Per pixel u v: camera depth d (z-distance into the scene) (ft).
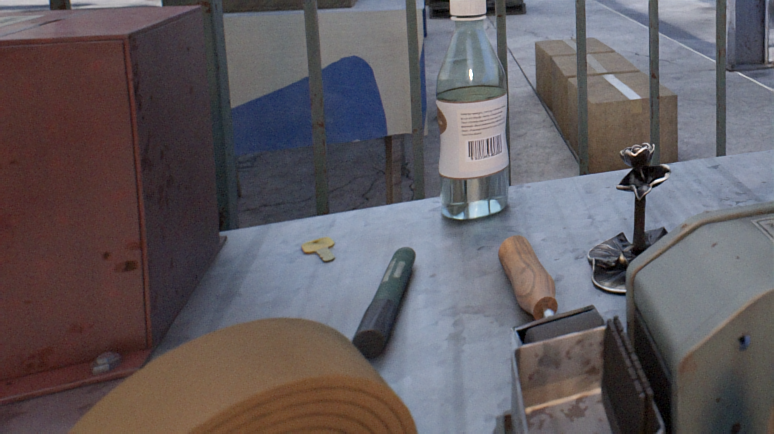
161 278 1.744
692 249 1.294
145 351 1.687
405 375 1.570
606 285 1.881
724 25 4.052
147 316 1.686
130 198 1.645
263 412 0.923
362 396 1.004
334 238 2.225
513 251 1.920
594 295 1.853
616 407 1.221
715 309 1.128
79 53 1.583
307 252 2.133
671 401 1.121
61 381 1.602
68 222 1.616
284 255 2.131
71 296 1.635
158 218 1.731
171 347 1.719
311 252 2.134
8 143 1.566
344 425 0.992
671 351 1.109
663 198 2.461
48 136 1.585
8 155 1.569
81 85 1.591
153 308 1.698
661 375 1.166
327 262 2.077
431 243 2.166
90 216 1.627
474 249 2.119
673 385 1.085
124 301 1.668
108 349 1.671
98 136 1.612
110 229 1.641
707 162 2.813
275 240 2.230
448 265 2.030
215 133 3.188
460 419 1.434
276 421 0.935
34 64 1.562
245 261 2.106
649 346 1.227
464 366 1.590
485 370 1.574
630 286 1.317
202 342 1.029
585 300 1.831
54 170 1.596
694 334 1.091
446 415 1.447
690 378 1.072
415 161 3.557
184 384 0.951
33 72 1.564
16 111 1.563
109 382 1.610
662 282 1.251
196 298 1.923
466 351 1.642
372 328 1.626
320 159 3.413
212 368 0.971
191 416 0.894
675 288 1.219
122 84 1.613
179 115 1.881
